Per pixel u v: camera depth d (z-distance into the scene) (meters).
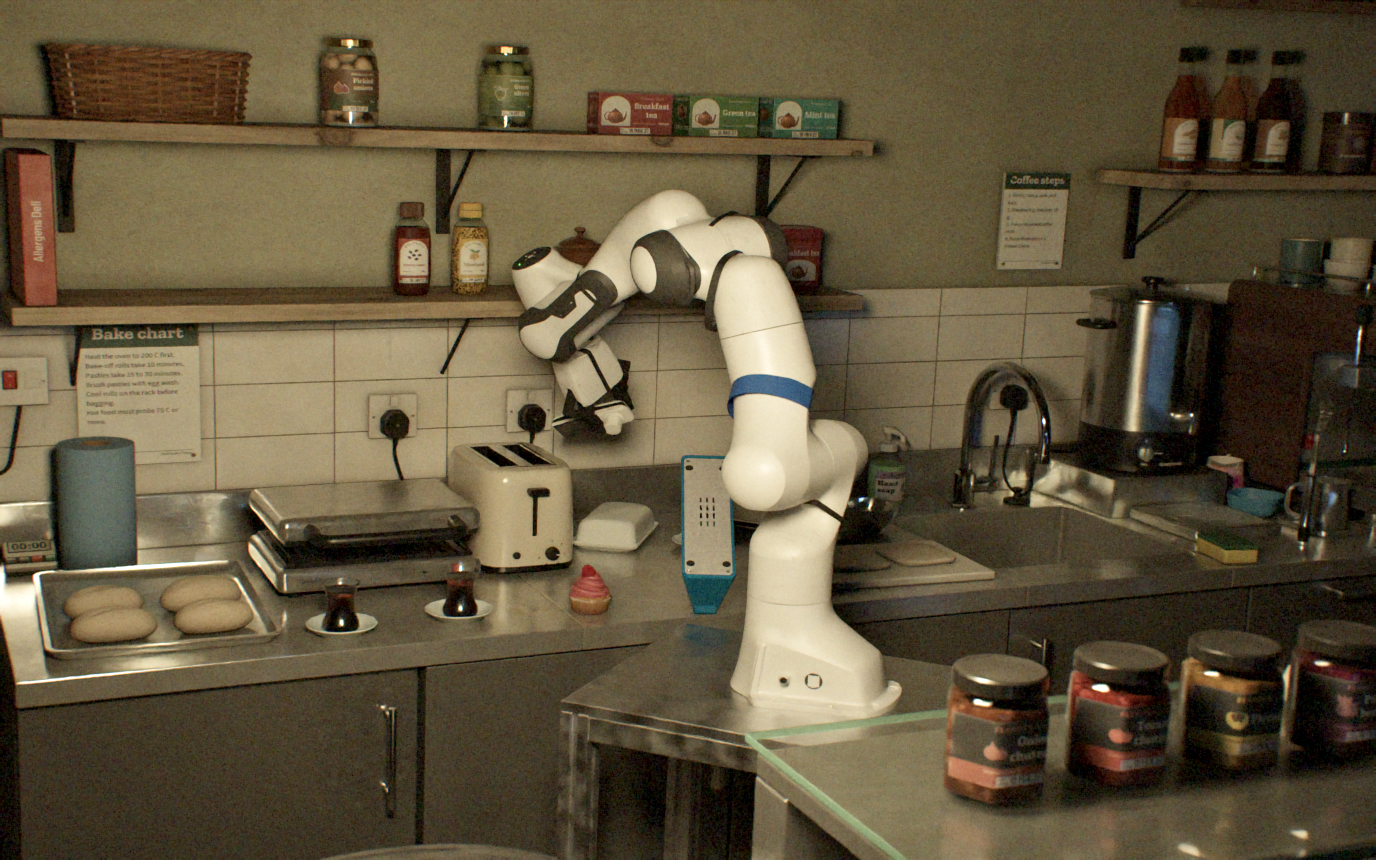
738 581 2.955
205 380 3.028
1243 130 3.583
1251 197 3.824
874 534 3.300
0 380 2.889
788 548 2.304
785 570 2.304
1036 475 3.706
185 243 2.976
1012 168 3.575
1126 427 3.509
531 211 3.199
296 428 3.107
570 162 3.208
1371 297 3.496
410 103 3.072
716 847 2.869
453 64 3.087
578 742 2.311
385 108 3.058
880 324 3.522
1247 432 3.744
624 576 2.961
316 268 3.070
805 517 2.339
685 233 2.342
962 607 2.945
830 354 3.493
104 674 2.412
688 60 3.255
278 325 3.056
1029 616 3.029
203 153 2.957
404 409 3.163
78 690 2.403
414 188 3.107
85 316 2.714
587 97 3.194
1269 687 1.317
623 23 3.191
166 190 2.947
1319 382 3.644
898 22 3.405
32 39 2.821
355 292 3.015
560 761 2.328
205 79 2.743
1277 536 3.395
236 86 2.785
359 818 2.625
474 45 3.094
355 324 3.108
